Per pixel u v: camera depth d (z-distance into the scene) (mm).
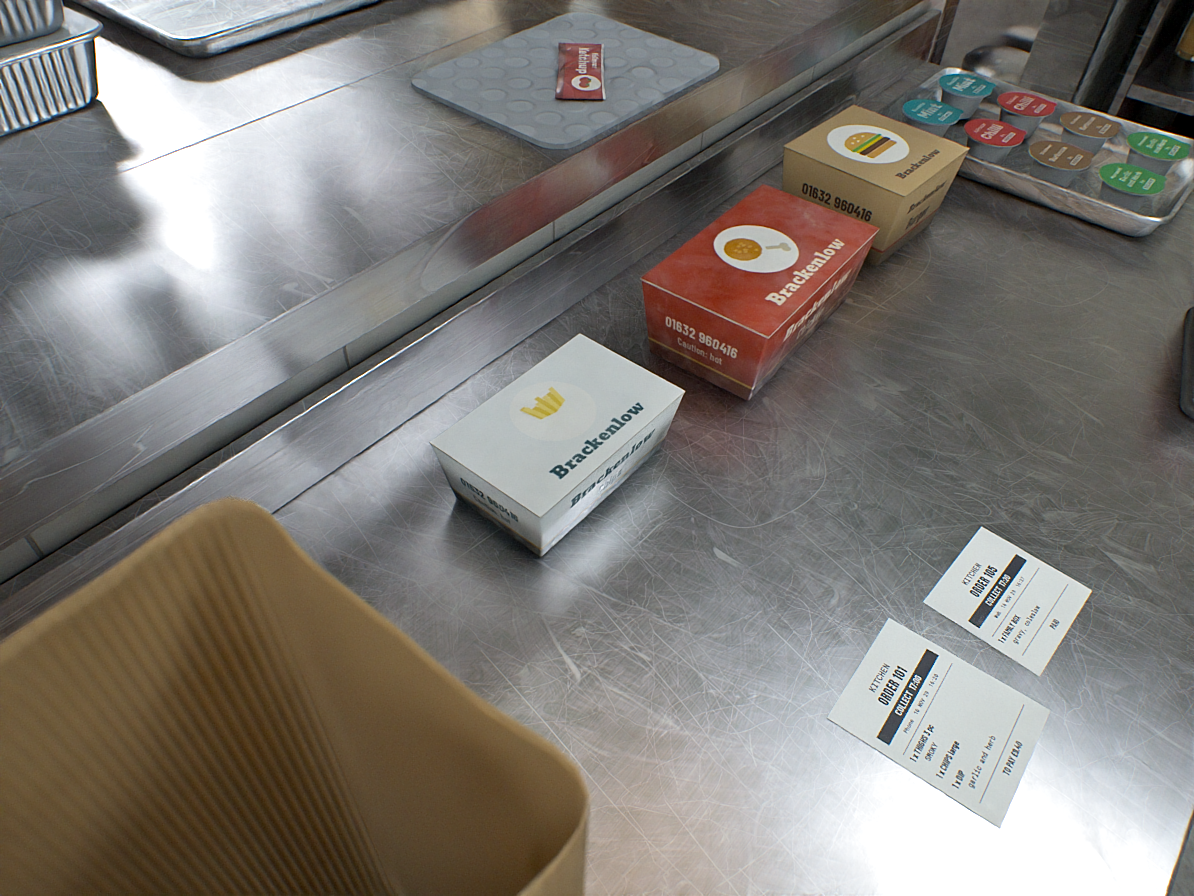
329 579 181
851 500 575
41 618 170
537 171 559
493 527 547
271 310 448
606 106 618
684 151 763
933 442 616
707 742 454
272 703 247
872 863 414
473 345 629
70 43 555
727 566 533
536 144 583
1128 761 455
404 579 517
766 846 418
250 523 198
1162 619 518
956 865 415
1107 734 465
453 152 572
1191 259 795
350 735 267
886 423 628
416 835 278
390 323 573
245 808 259
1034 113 916
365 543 535
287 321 452
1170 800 441
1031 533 561
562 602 510
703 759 447
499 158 568
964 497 580
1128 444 622
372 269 482
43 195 518
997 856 419
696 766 444
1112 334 712
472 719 171
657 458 595
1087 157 851
